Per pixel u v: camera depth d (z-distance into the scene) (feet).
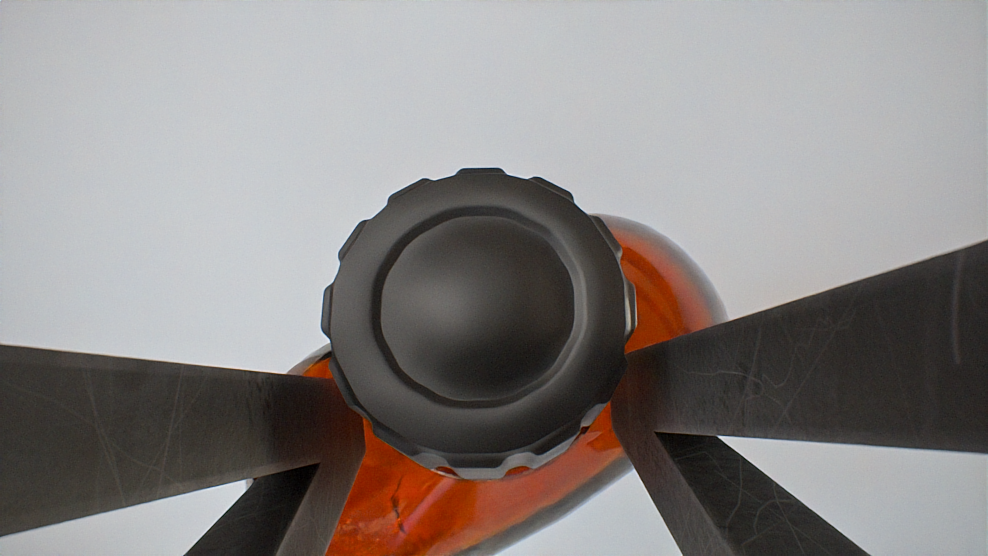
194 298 1.236
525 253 0.234
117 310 1.301
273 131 1.038
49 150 1.165
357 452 0.311
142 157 1.122
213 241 1.165
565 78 0.892
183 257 1.198
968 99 0.788
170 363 0.168
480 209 0.242
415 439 0.218
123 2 1.003
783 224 0.907
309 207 1.084
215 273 1.196
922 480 1.029
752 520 0.217
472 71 0.919
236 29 0.977
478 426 0.217
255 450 0.210
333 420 0.282
